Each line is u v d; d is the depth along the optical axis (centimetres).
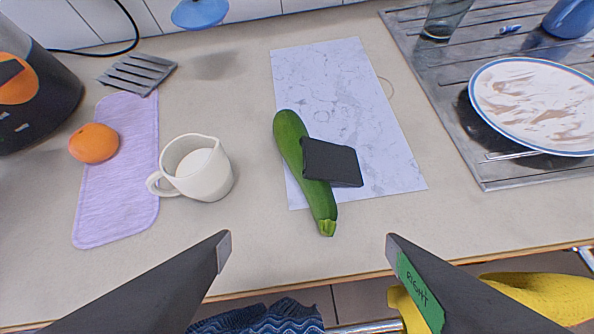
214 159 27.4
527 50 41.9
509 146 33.0
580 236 26.8
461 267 103.5
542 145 30.9
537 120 33.8
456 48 44.1
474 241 27.5
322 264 27.8
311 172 28.0
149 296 7.2
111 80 47.0
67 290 28.9
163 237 31.2
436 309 7.5
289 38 50.9
